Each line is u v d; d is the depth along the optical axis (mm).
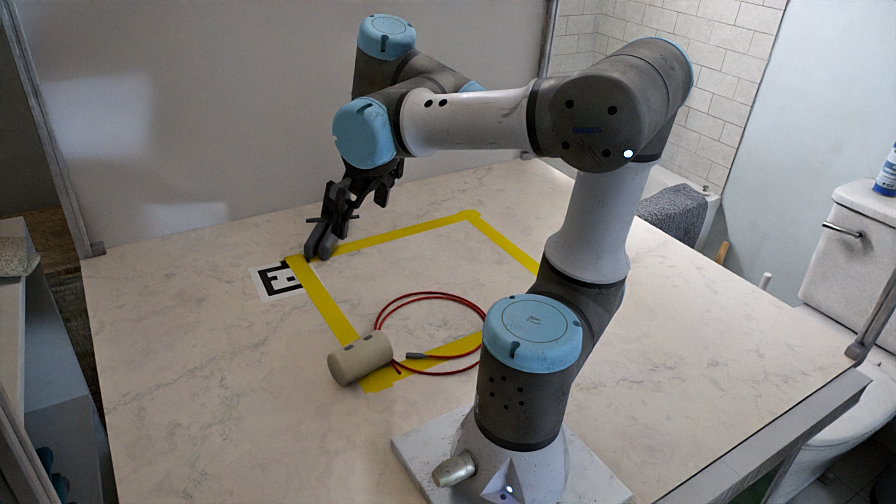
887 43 1535
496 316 521
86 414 1098
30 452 212
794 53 1748
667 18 2090
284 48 961
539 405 514
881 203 1478
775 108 1838
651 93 410
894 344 1516
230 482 607
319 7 960
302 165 1083
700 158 2109
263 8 913
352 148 523
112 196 927
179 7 850
